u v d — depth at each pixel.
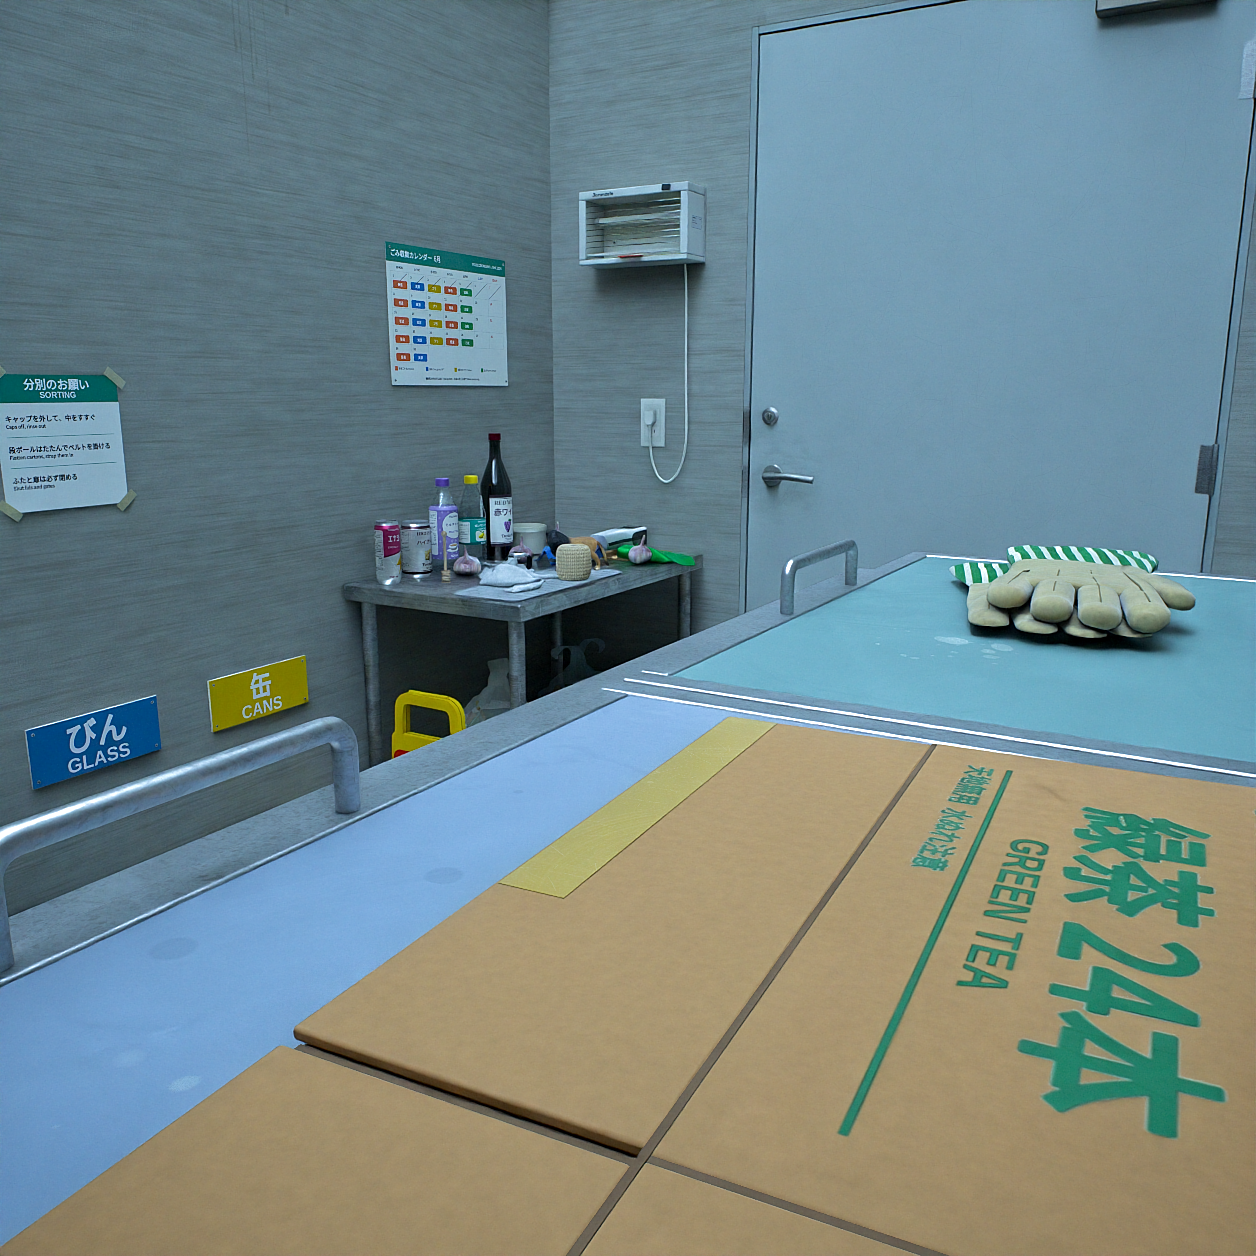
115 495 1.834
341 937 0.331
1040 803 0.415
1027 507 2.352
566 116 2.730
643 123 2.630
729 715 0.557
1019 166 2.234
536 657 2.975
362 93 2.209
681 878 0.352
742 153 2.520
